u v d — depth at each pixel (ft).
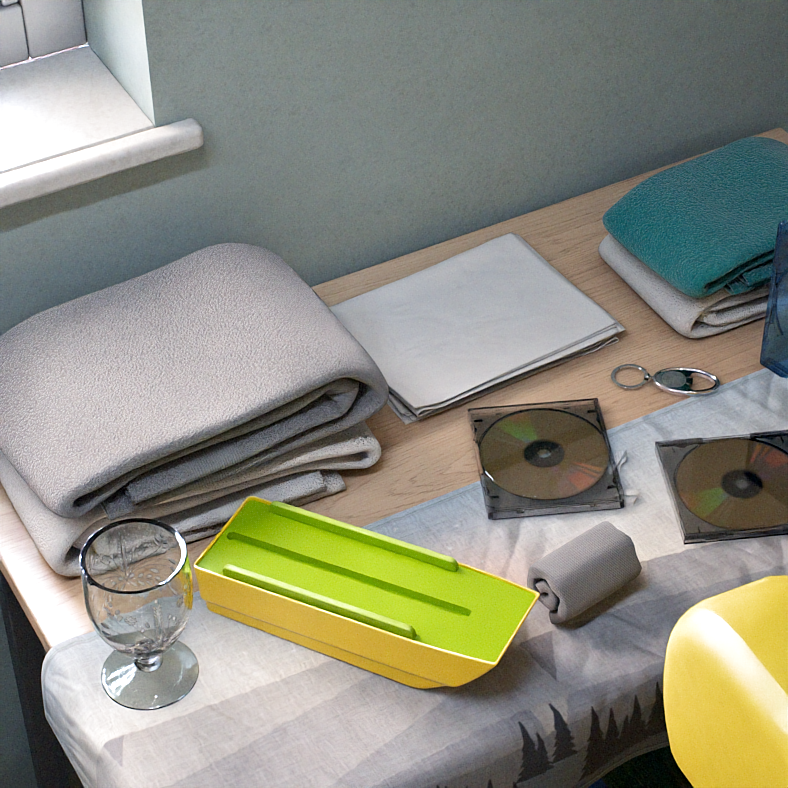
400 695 5.550
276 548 5.726
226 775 5.349
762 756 3.700
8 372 5.987
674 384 6.480
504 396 6.465
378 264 6.972
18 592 5.858
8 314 6.404
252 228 6.695
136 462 5.659
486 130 6.958
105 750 5.419
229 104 6.352
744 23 7.276
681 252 6.569
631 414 6.401
